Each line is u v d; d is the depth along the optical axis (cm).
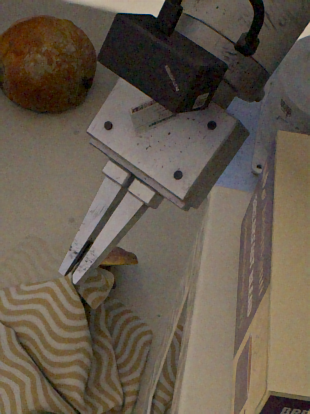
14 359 69.0
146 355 76.5
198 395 46.4
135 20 57.0
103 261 76.5
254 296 44.3
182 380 47.2
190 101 57.2
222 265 50.5
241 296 47.9
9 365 68.9
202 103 58.9
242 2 60.3
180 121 63.9
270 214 43.7
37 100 87.7
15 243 82.0
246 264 47.9
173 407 49.0
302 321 40.1
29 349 70.4
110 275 76.2
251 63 61.8
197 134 63.5
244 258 48.8
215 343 48.0
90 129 66.3
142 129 64.9
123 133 65.5
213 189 53.2
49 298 69.4
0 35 88.8
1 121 88.8
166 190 64.7
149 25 57.5
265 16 60.4
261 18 57.7
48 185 85.6
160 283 81.5
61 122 89.5
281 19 60.7
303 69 82.5
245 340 44.8
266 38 61.2
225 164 66.3
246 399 42.3
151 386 69.2
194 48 57.9
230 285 49.9
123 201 67.1
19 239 82.2
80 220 84.0
